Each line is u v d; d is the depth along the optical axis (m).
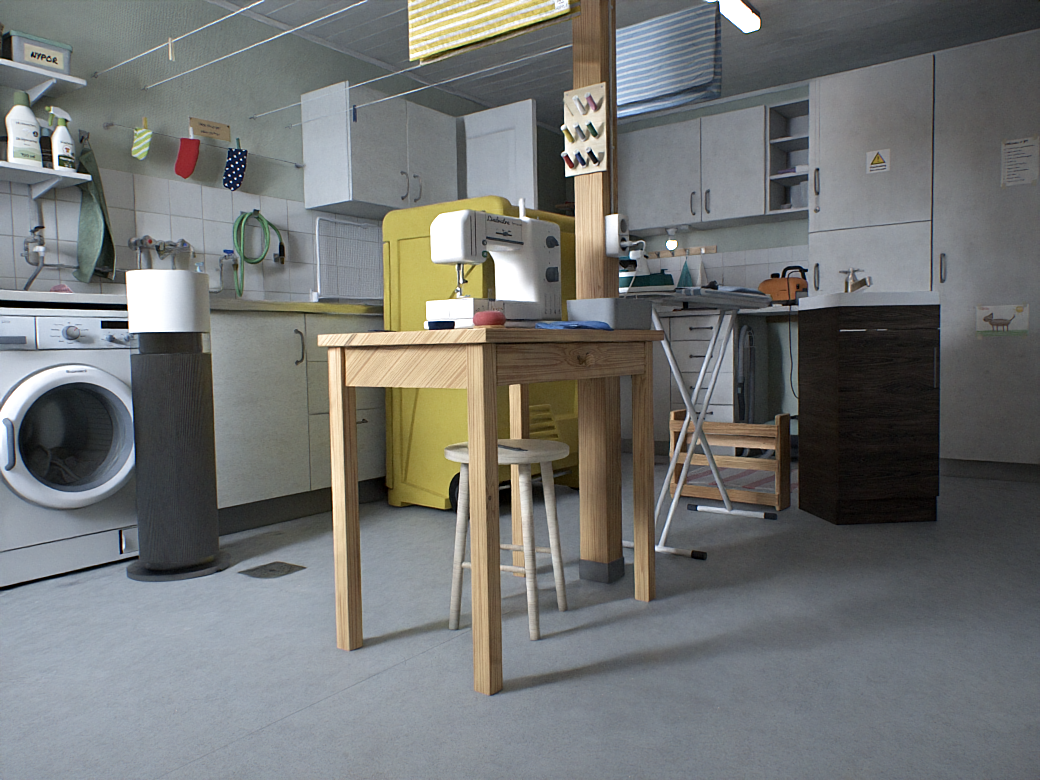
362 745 1.407
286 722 1.500
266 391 3.105
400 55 4.304
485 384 1.564
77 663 1.814
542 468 2.049
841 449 2.974
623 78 2.736
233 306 2.957
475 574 1.597
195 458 2.500
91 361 2.572
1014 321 3.762
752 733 1.423
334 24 3.884
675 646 1.834
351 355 1.801
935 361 2.992
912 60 3.962
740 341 4.581
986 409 3.849
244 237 3.701
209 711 1.554
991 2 3.810
